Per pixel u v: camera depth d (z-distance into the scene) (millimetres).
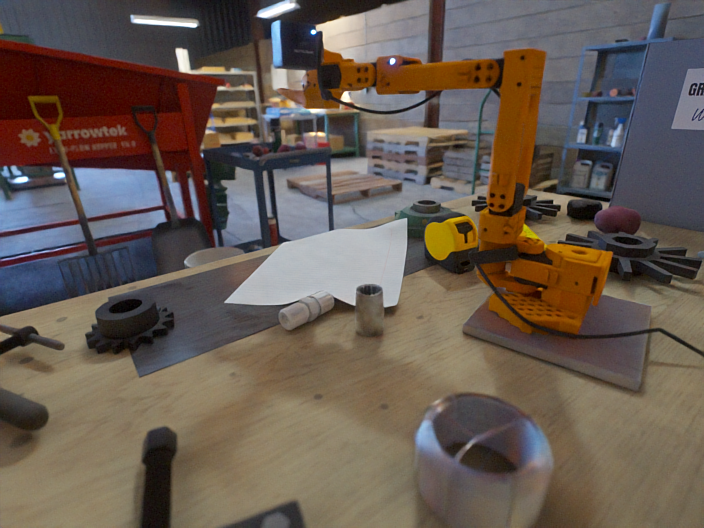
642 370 344
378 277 530
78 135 2168
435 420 248
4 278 2792
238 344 397
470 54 5387
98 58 2111
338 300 475
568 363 346
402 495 243
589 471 254
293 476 257
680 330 398
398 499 240
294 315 408
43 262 3055
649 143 689
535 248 394
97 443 286
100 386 343
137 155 2713
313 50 413
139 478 258
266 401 321
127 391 336
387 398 320
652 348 372
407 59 413
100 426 301
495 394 321
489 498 203
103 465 268
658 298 460
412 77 396
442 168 5546
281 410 311
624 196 741
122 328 391
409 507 235
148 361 374
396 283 513
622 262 496
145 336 398
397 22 6240
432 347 383
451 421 240
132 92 2367
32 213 4449
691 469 254
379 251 618
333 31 7514
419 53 6061
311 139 7905
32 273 2861
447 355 371
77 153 2190
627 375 321
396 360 366
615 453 266
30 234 3725
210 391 334
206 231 2517
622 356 344
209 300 484
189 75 2397
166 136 2433
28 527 230
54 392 338
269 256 611
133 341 389
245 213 4204
